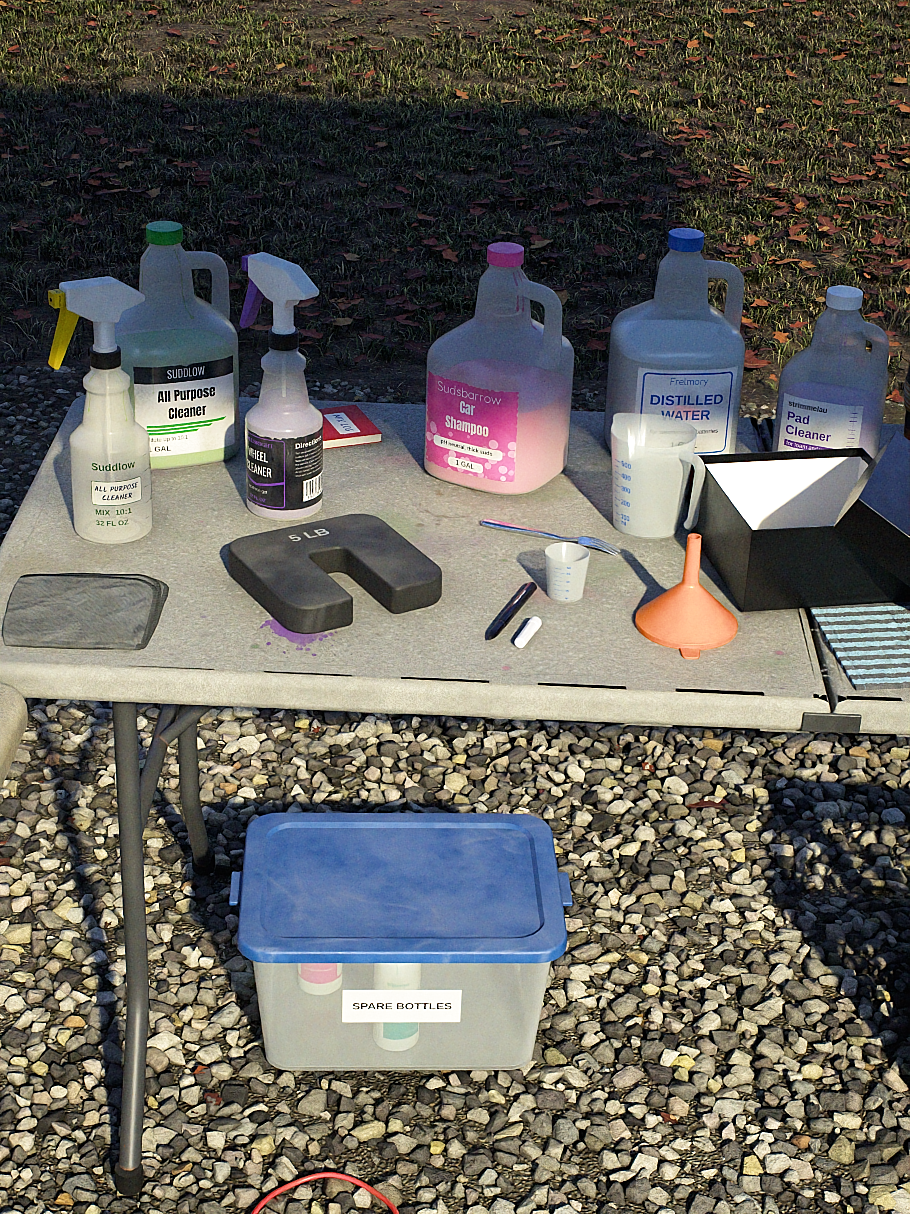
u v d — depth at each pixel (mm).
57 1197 2517
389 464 2624
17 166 6406
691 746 3481
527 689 2145
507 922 2669
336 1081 2716
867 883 3150
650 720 2155
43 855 3159
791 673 2185
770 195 6310
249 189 6305
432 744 3470
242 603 2283
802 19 8569
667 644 2225
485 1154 2610
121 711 2337
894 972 2958
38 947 2946
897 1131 2668
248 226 5897
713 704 2144
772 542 2258
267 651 2190
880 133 7084
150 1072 2722
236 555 2309
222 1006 2862
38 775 3343
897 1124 2692
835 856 3219
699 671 2183
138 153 6482
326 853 2791
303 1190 2543
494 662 2185
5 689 2103
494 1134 2651
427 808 3302
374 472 2601
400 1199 2540
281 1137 2628
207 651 2186
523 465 2530
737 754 3477
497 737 3500
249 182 6331
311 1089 2712
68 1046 2768
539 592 2329
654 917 3070
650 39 8183
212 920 3019
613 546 2426
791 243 5933
